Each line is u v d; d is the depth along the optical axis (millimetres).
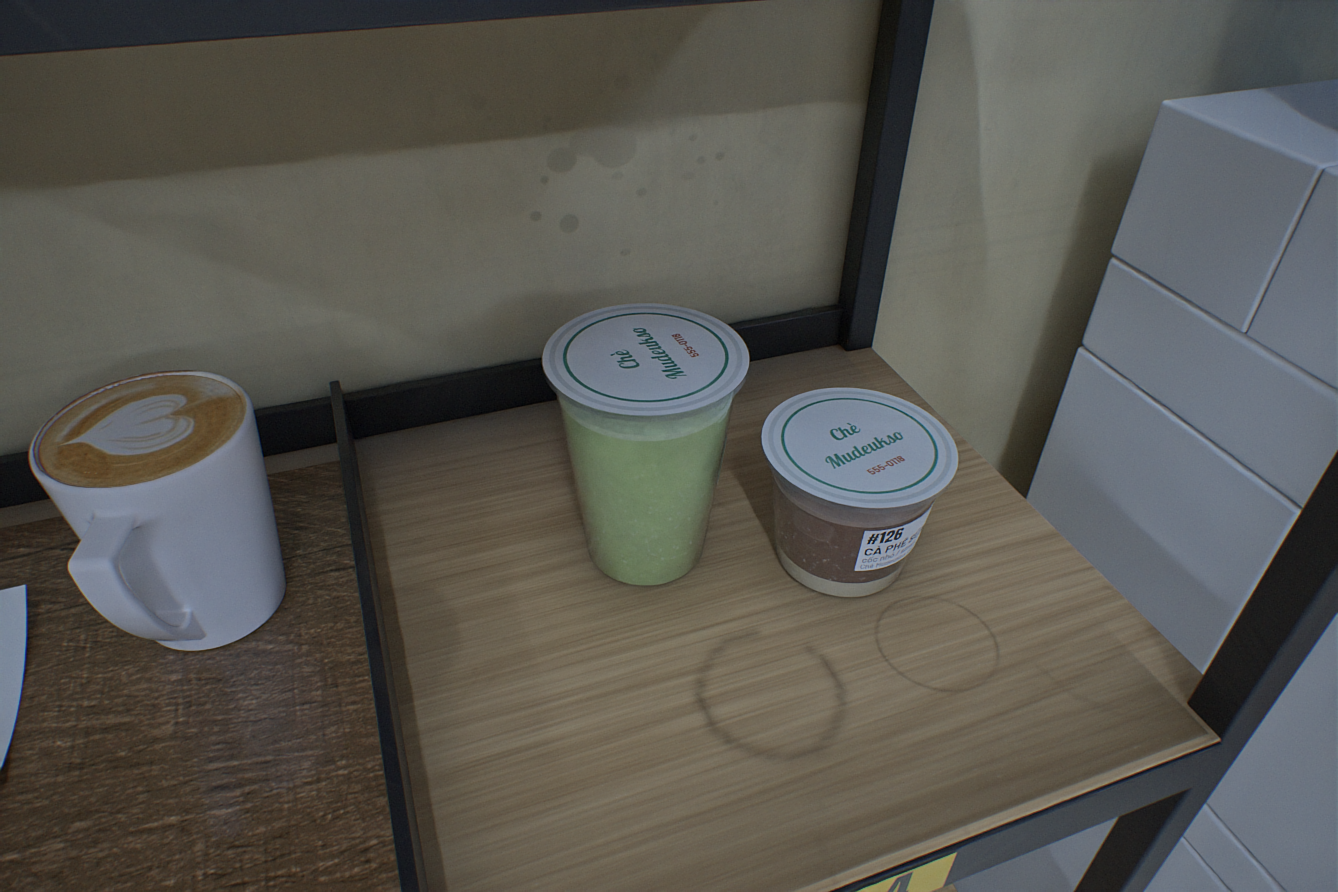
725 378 402
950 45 564
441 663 429
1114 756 395
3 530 493
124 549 377
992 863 387
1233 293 549
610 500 428
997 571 481
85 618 445
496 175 512
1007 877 919
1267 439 548
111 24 110
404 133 481
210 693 412
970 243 665
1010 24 570
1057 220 682
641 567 457
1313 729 558
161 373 418
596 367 408
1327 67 687
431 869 352
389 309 536
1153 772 391
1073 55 600
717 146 549
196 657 428
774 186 579
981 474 544
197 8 112
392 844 358
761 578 475
